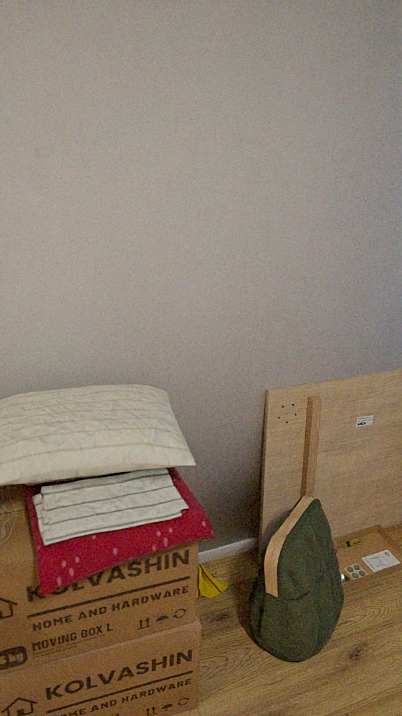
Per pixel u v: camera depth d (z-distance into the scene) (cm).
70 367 172.9
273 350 201.3
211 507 222.2
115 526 133.1
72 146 146.6
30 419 138.1
